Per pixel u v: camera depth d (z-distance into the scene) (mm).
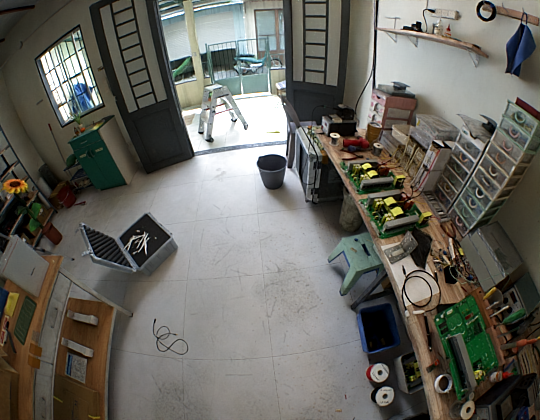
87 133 1641
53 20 701
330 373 968
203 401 857
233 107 2750
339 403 827
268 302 1321
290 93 2089
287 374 987
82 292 1300
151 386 880
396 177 902
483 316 412
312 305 1288
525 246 433
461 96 688
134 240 1525
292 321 1222
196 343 1123
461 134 635
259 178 2218
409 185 948
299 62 1798
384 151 1175
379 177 925
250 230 1748
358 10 1269
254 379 971
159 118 2044
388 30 889
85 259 1550
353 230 1655
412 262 656
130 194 2198
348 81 1975
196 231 1765
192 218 1873
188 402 842
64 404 431
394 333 1012
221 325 1215
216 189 2135
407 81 1088
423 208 834
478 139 536
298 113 2247
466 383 258
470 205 638
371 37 1284
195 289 1394
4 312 369
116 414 670
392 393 747
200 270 1503
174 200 2061
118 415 669
